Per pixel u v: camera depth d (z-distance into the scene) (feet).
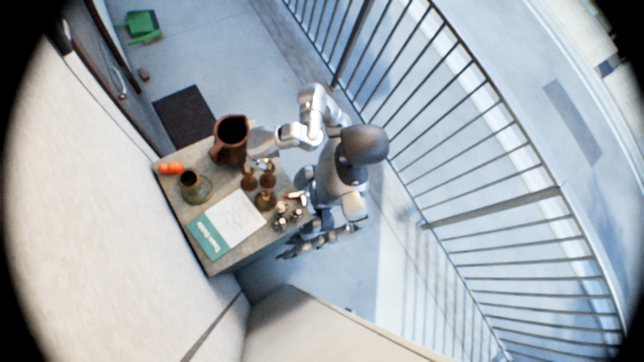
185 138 6.274
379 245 6.738
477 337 6.740
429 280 6.814
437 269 6.932
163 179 3.020
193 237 2.953
